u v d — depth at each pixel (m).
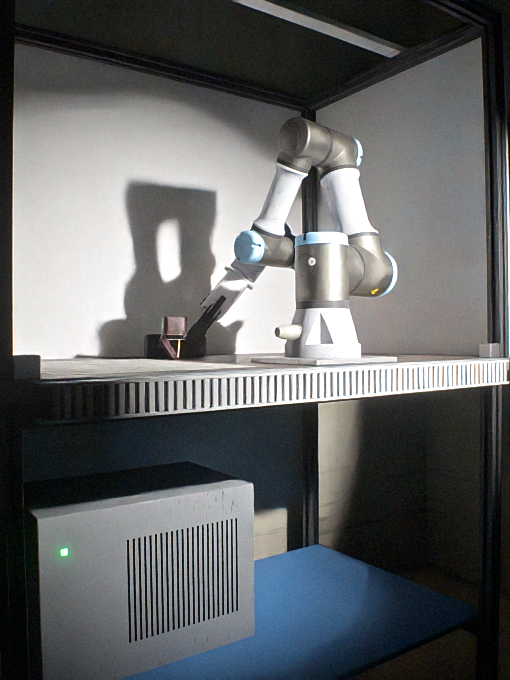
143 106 1.394
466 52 1.252
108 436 1.405
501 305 1.169
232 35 1.605
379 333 1.469
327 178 1.136
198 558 1.063
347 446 1.848
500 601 1.763
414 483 2.029
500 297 1.167
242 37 1.623
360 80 1.467
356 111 1.523
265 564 1.492
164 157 1.425
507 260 1.181
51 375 0.737
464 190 1.265
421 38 2.054
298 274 1.022
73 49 1.270
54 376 0.718
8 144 0.655
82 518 0.946
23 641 0.672
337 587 1.348
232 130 1.532
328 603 1.267
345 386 0.897
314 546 1.618
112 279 1.353
